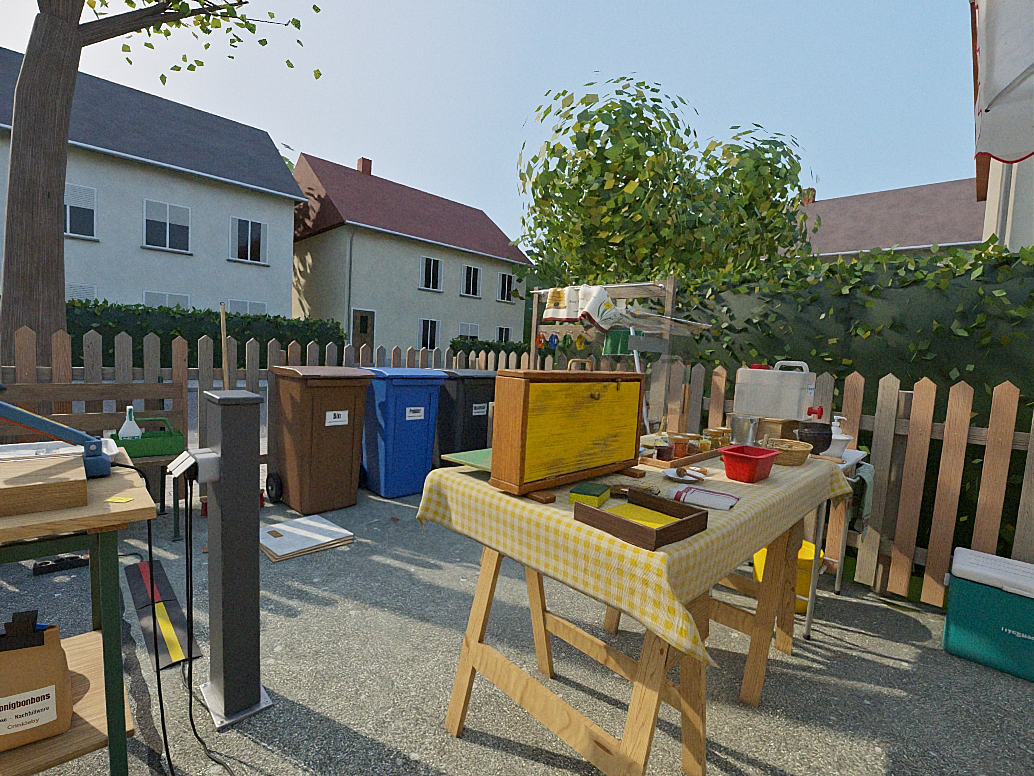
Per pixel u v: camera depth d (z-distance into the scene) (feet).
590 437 4.100
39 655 2.889
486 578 4.520
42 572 6.672
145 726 4.199
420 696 4.845
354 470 10.292
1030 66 4.371
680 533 2.890
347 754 4.083
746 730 4.592
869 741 4.491
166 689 4.682
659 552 2.698
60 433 3.166
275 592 6.683
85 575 6.750
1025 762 4.253
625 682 5.227
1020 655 5.489
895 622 6.713
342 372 9.811
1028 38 4.025
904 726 4.697
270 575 7.158
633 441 4.613
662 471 4.501
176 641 5.385
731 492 4.115
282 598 6.539
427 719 4.542
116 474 3.406
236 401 4.147
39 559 7.108
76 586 6.439
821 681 5.368
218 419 4.162
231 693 4.360
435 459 12.905
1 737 2.743
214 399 4.147
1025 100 4.671
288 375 9.537
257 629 4.478
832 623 6.631
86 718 3.080
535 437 3.597
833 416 7.902
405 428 11.057
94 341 8.502
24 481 2.629
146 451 8.020
